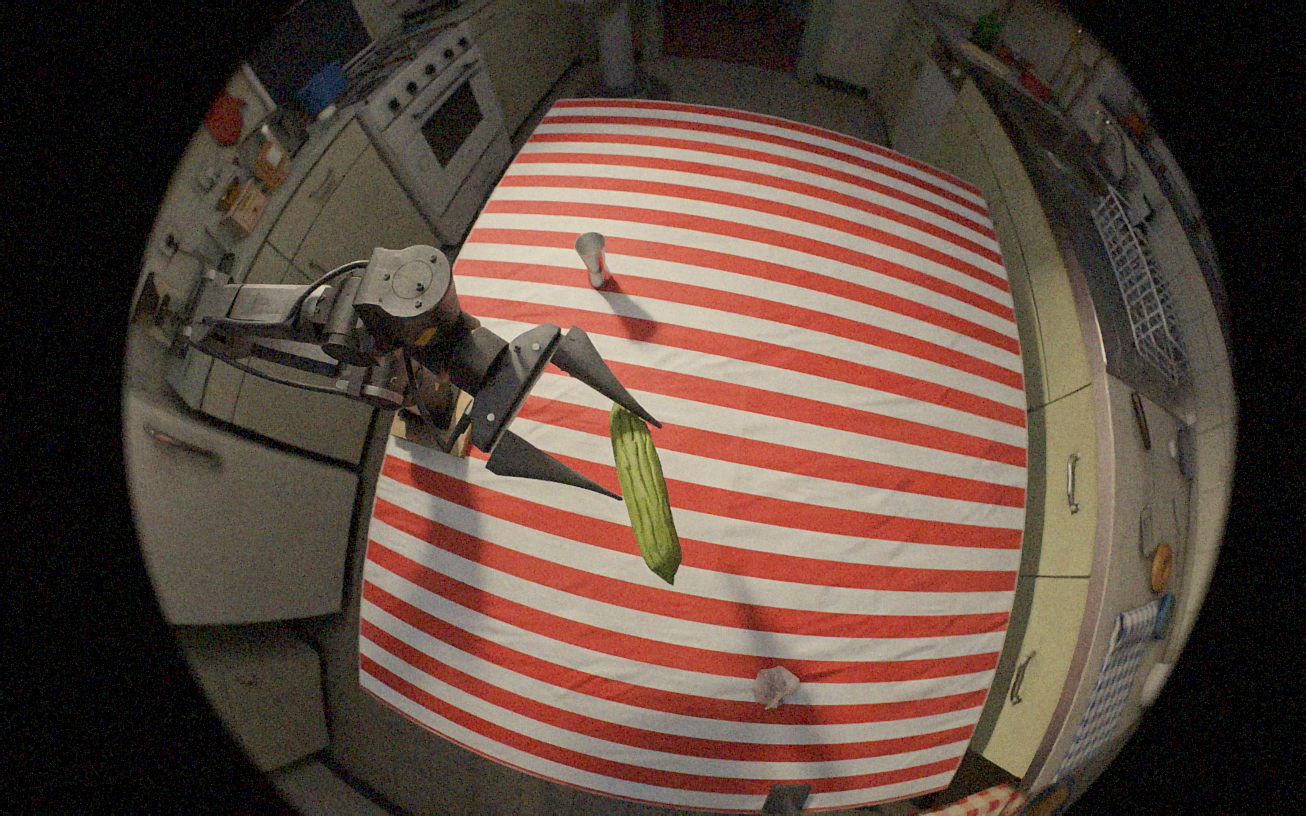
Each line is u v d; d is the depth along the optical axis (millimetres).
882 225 625
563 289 581
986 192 837
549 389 539
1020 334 716
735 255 597
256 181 631
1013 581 455
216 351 208
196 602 331
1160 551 300
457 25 851
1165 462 366
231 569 507
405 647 432
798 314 570
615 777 389
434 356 284
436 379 477
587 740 407
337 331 242
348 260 943
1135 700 217
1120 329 450
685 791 383
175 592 257
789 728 413
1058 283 570
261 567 636
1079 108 633
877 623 452
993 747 396
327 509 969
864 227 621
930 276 597
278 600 684
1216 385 264
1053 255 578
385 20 804
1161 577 274
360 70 775
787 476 508
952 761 367
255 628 766
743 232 610
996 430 523
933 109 1104
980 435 521
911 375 547
